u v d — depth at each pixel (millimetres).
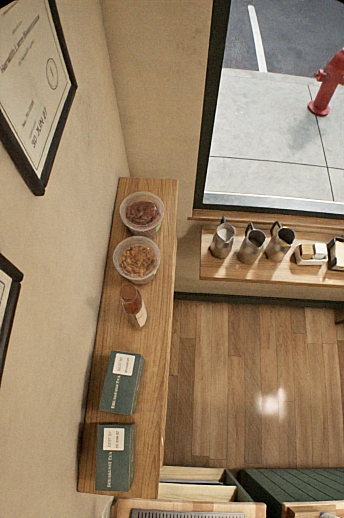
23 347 397
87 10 487
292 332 2298
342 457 2009
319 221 1334
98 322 763
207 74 754
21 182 361
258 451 2026
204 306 2357
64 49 399
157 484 646
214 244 1246
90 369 730
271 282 1310
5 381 353
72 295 578
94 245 705
